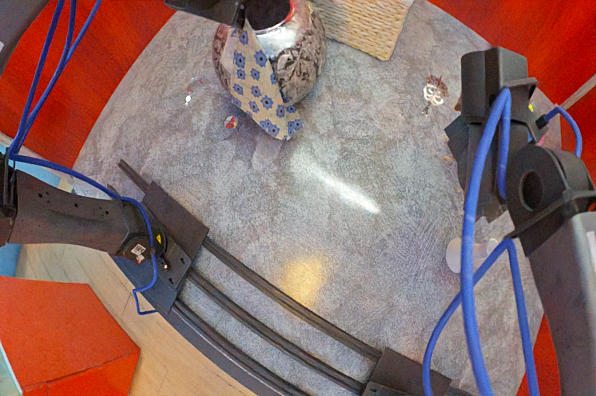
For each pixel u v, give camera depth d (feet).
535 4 1.298
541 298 0.334
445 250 1.560
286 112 1.598
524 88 0.483
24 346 1.466
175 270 1.446
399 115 1.811
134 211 1.161
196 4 0.640
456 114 1.819
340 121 1.801
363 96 1.853
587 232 0.245
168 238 1.496
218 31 1.327
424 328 1.439
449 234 1.586
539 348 1.233
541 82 1.855
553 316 0.287
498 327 1.393
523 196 0.451
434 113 1.818
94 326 3.222
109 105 1.933
